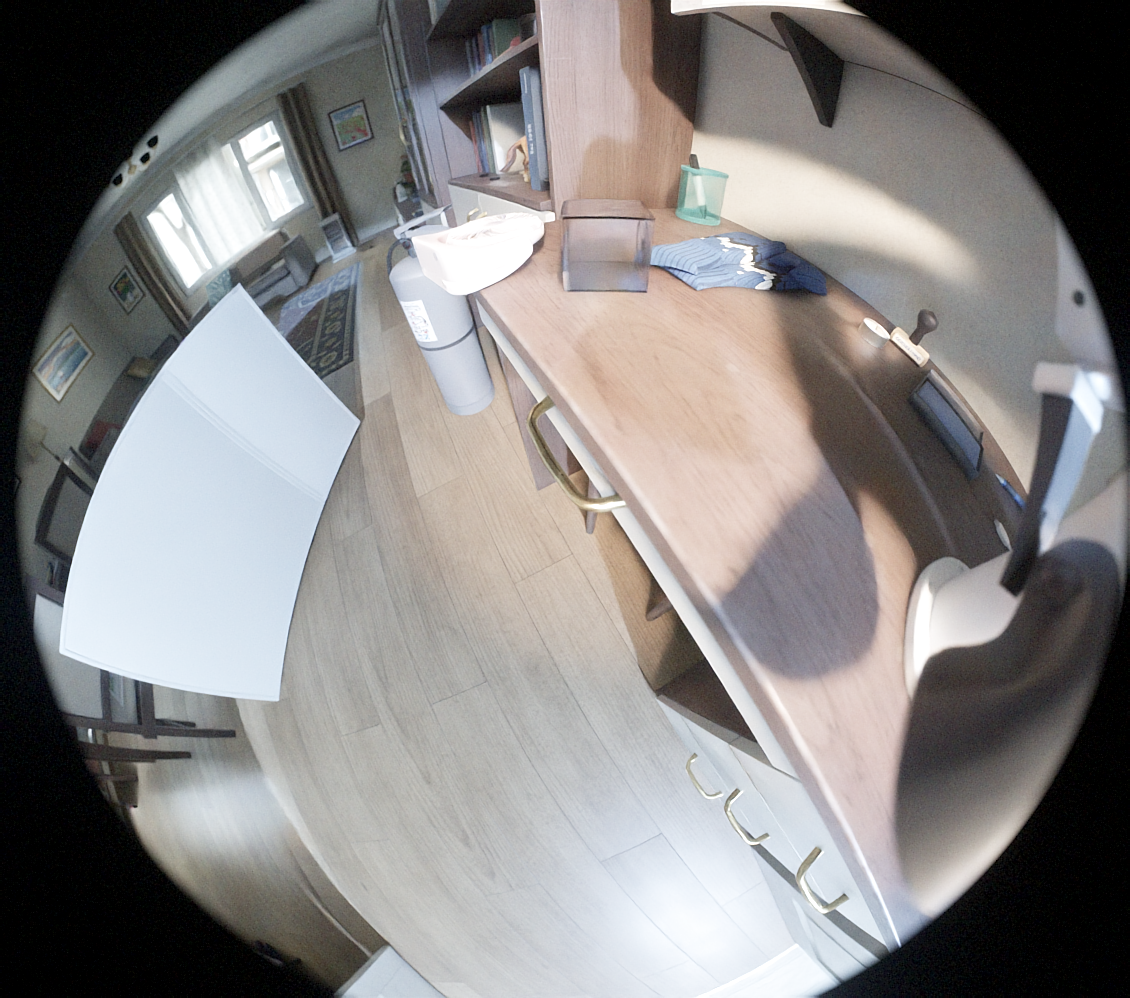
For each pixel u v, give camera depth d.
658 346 0.226
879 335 0.230
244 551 0.646
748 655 0.127
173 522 0.413
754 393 0.202
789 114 0.194
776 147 0.261
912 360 0.236
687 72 0.219
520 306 0.261
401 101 0.565
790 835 0.186
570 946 0.311
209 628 0.479
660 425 0.190
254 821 0.393
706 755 0.428
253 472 0.690
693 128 0.333
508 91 0.473
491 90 0.426
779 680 0.119
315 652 0.783
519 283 0.285
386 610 0.861
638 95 0.260
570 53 0.174
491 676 0.776
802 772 0.102
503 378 1.293
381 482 1.079
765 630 0.131
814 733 0.103
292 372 0.805
